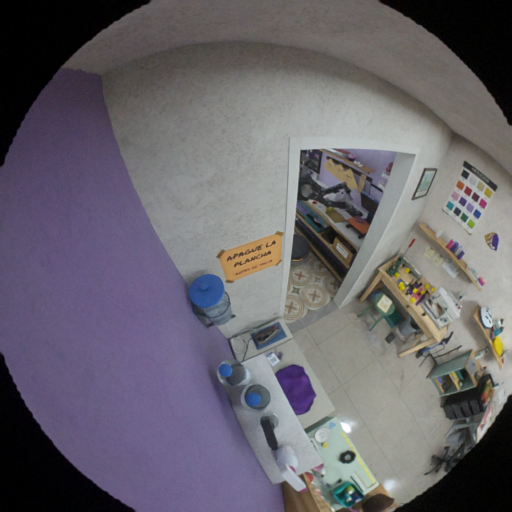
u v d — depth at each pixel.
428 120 0.555
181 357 0.322
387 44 0.107
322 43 0.196
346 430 1.236
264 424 0.311
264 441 0.392
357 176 2.170
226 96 0.304
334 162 2.443
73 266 0.114
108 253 0.193
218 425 0.293
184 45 0.167
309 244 2.883
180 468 0.102
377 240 1.330
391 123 0.518
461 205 0.970
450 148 0.844
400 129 0.556
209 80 0.259
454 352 1.228
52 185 0.083
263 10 0.082
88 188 0.157
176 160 0.368
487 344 0.745
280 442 0.387
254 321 1.261
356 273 1.729
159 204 0.425
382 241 1.362
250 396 0.316
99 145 0.183
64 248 0.103
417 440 0.864
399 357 1.694
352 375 1.662
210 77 0.255
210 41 0.179
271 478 0.291
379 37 0.094
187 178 0.415
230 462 0.212
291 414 0.454
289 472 0.208
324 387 1.614
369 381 1.577
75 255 0.120
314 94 0.365
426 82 0.190
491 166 0.492
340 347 1.912
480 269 0.893
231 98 0.312
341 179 2.408
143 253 0.331
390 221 1.160
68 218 0.114
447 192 1.078
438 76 0.113
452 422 0.772
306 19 0.102
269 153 0.464
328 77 0.329
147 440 0.098
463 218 0.989
